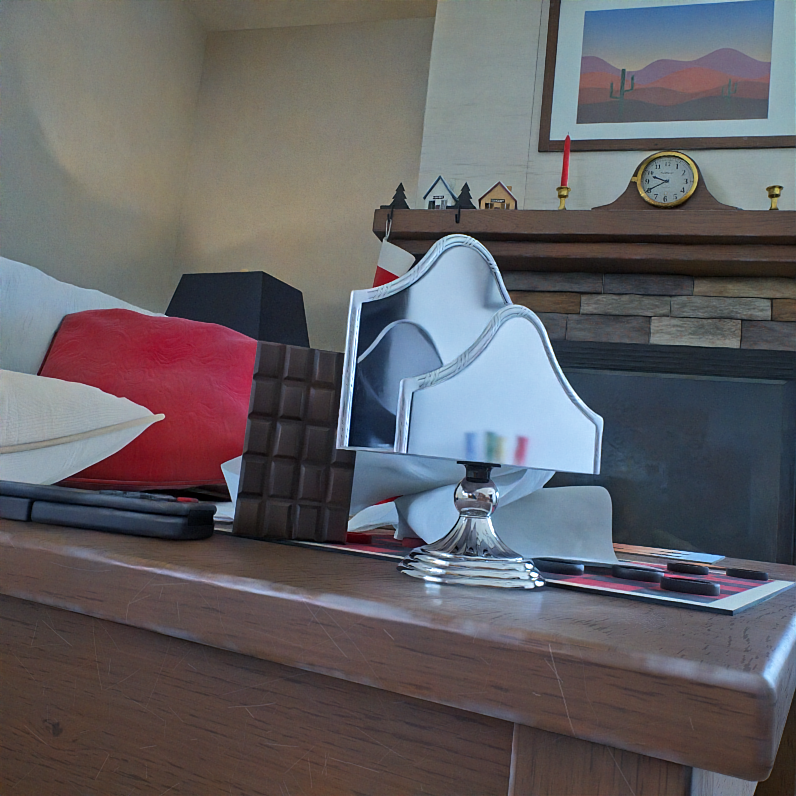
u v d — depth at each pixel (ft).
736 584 1.667
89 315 5.156
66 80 8.539
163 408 4.471
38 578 1.121
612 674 0.718
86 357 4.752
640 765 0.760
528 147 8.340
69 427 3.001
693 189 7.332
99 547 1.115
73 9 8.569
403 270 7.377
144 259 10.132
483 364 1.150
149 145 10.069
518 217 7.460
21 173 8.006
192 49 10.875
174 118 10.568
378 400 1.181
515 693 0.759
